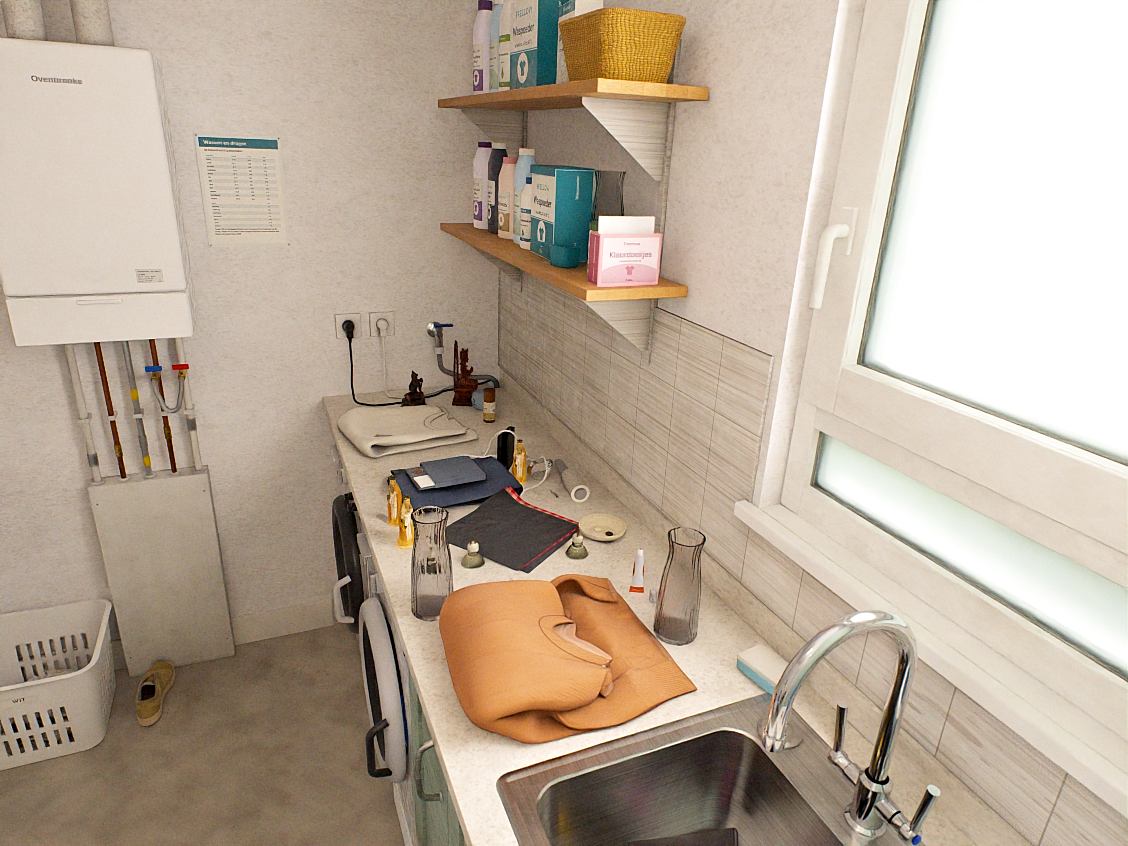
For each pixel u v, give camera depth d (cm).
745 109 123.4
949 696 96.7
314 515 257.6
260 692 240.7
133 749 216.6
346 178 222.8
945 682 97.1
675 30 127.5
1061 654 87.4
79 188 173.7
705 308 140.7
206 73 199.5
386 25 212.5
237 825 194.5
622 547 160.6
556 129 196.3
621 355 173.7
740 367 131.1
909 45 96.7
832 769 104.8
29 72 162.6
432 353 253.7
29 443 214.2
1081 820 81.9
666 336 153.7
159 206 181.4
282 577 261.2
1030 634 90.8
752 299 127.2
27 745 207.0
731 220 130.2
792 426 127.9
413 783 156.7
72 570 231.7
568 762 103.9
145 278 185.7
